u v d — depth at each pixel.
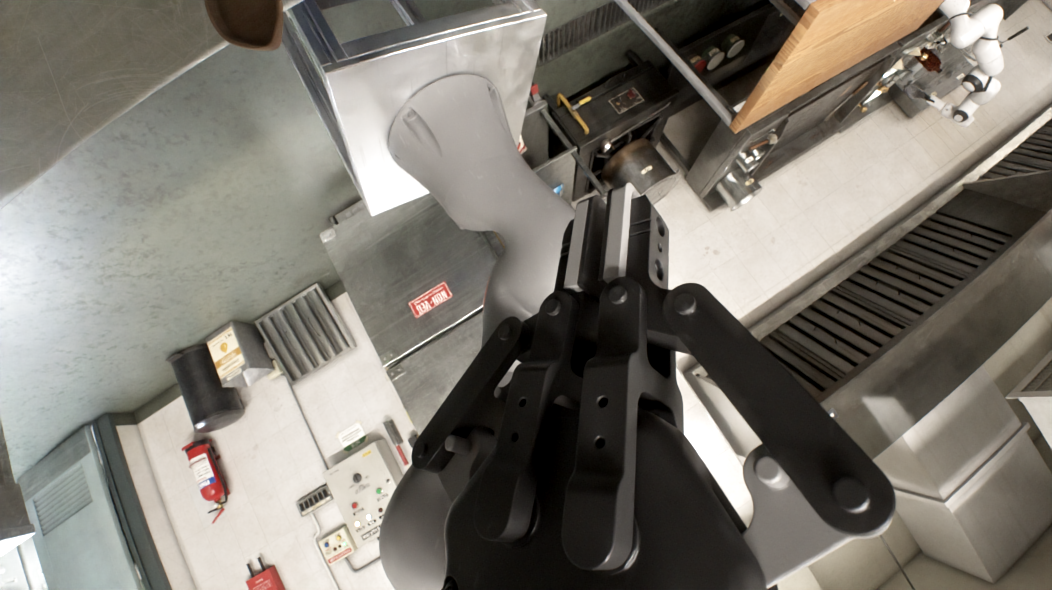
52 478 2.341
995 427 1.818
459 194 0.664
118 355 2.045
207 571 2.374
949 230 2.259
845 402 1.520
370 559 2.347
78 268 1.453
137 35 0.363
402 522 0.368
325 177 1.864
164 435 2.590
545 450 0.101
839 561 2.177
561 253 0.138
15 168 0.383
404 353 1.822
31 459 2.320
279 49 1.244
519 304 0.631
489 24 0.624
